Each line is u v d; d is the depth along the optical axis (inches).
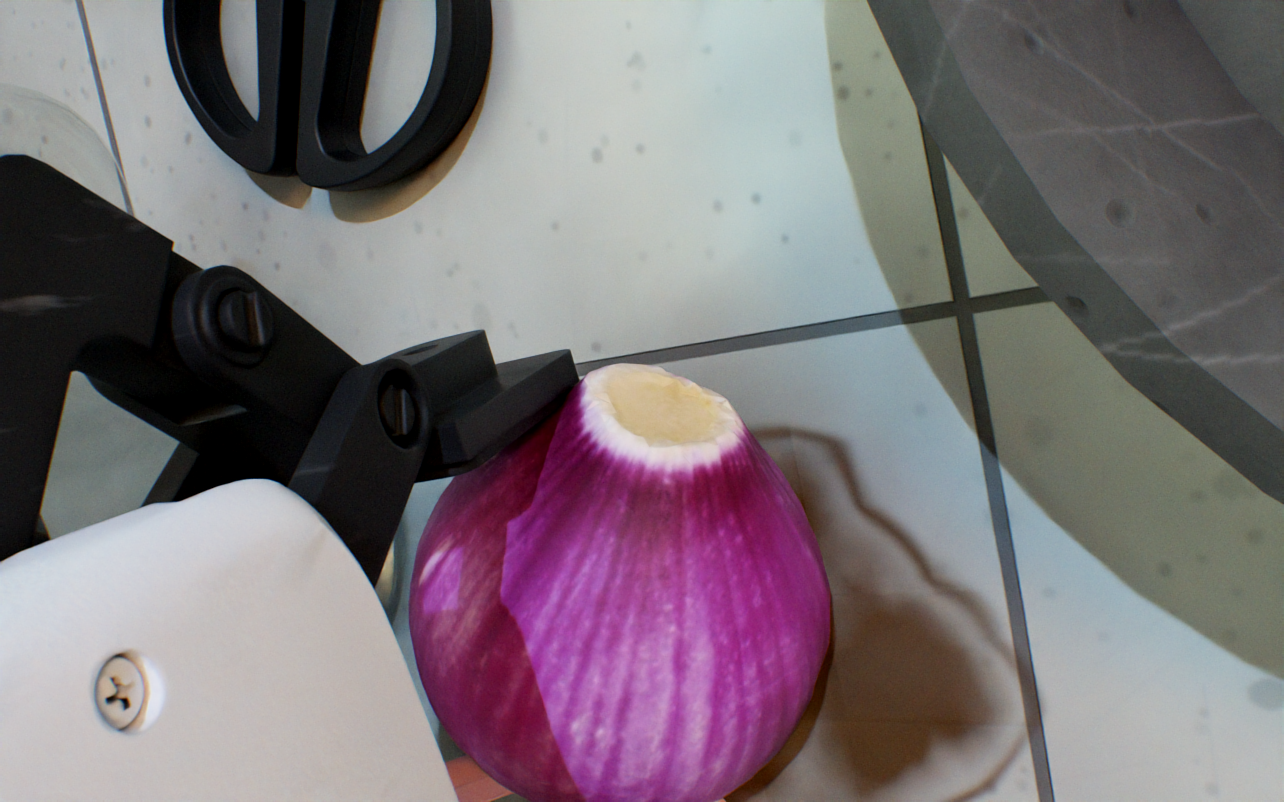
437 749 3.87
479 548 5.79
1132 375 4.05
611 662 5.40
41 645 2.47
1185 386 3.89
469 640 5.65
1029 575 6.41
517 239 7.79
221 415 4.16
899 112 6.23
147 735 2.61
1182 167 4.15
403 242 8.35
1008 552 6.45
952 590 6.64
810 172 6.58
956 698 6.78
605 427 5.55
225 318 3.84
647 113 7.05
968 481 6.48
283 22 7.88
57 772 2.36
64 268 3.36
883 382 6.63
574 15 7.17
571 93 7.31
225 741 2.84
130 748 2.55
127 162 9.87
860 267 6.55
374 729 3.49
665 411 5.76
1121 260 3.88
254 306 3.98
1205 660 5.99
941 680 6.80
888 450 6.70
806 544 6.18
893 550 6.82
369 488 4.21
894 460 6.70
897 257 6.42
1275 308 3.87
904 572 6.82
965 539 6.57
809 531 6.43
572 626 5.42
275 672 3.10
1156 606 6.07
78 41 9.89
